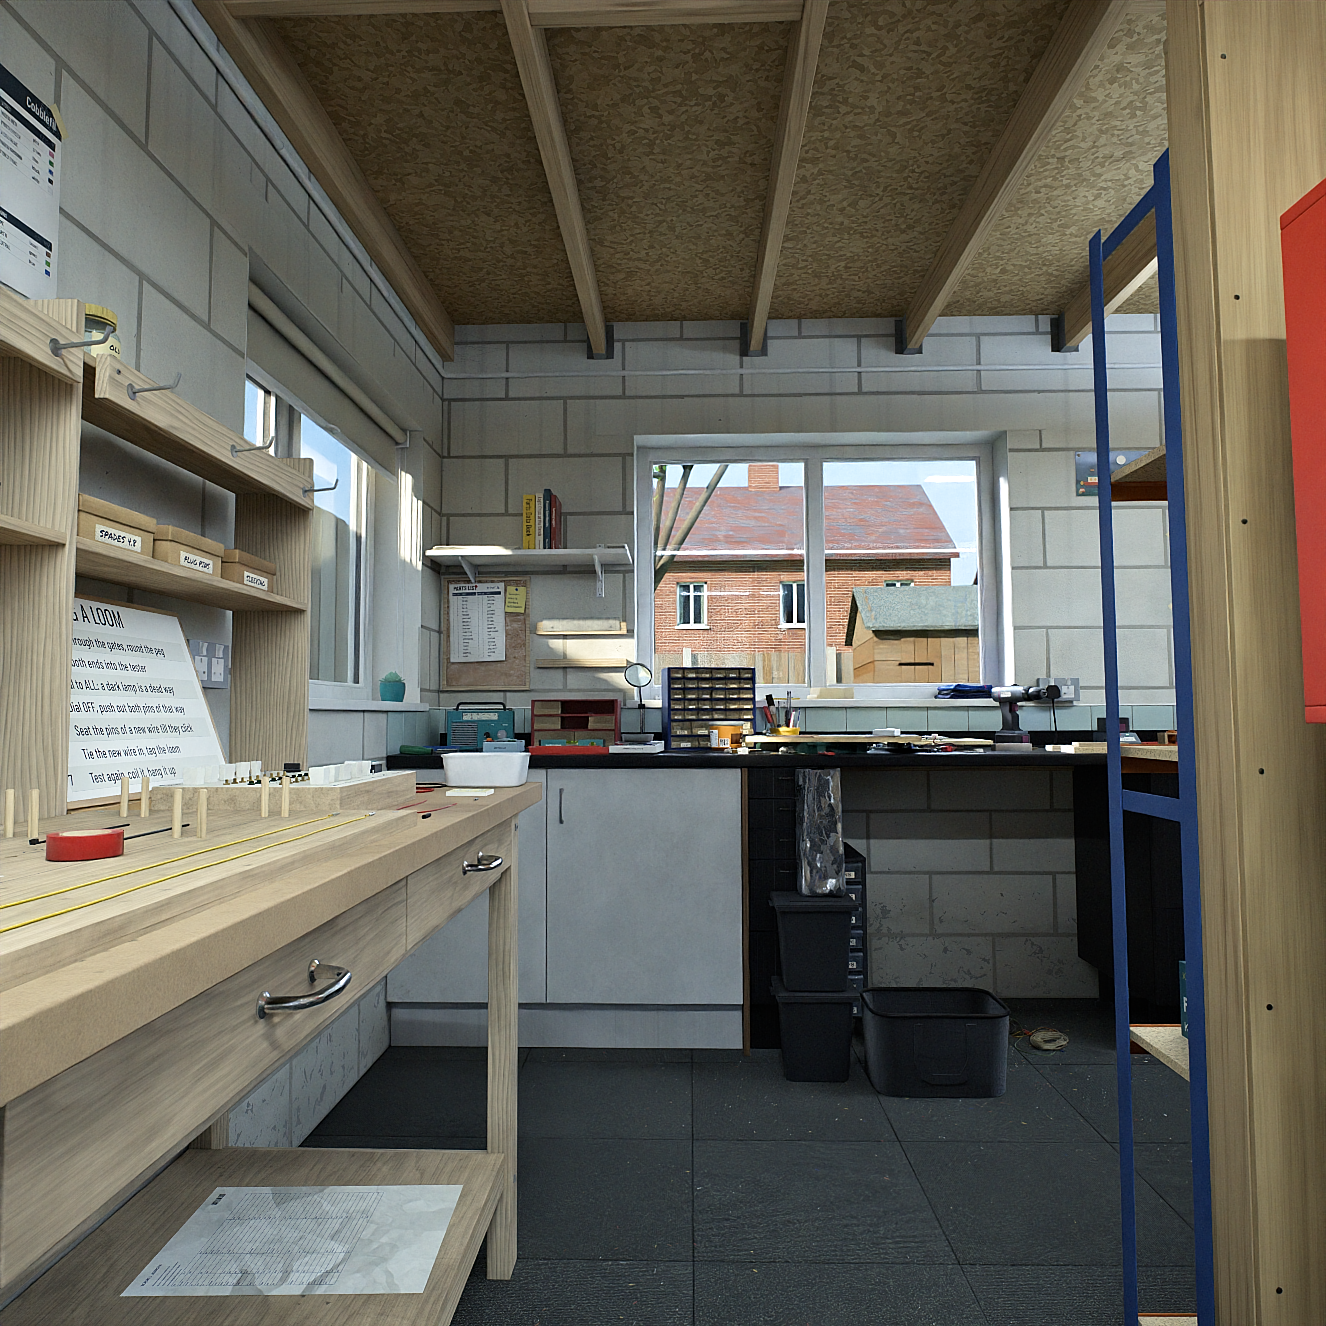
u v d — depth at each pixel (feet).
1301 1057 3.496
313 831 2.969
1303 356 3.181
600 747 9.475
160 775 4.538
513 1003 5.653
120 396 3.972
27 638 3.693
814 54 6.221
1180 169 3.964
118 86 4.980
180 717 4.909
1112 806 4.659
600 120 7.641
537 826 9.326
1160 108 7.496
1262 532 3.626
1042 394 11.352
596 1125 7.565
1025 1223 6.062
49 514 3.722
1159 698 11.079
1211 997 3.773
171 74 5.500
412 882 3.616
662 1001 9.177
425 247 9.706
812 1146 7.176
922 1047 8.051
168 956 1.689
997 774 11.084
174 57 5.540
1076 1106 7.872
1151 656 11.117
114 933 1.712
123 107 5.025
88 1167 1.655
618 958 9.217
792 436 11.561
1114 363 11.284
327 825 3.133
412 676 10.557
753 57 6.910
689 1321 5.097
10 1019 1.302
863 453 11.943
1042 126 6.991
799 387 11.462
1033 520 11.264
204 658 5.604
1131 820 9.557
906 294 10.845
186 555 4.700
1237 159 3.724
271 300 7.347
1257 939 3.528
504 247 9.717
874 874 11.062
